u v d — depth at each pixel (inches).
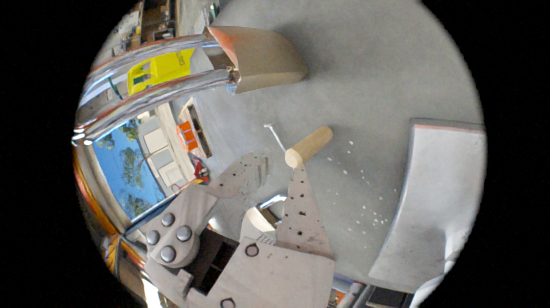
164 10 57.76
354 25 1.98
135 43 53.58
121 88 101.27
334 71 2.90
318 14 2.30
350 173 3.84
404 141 2.43
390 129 2.58
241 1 3.39
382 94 2.39
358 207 4.09
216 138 9.09
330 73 2.99
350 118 3.19
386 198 3.26
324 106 3.53
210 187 2.59
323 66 3.01
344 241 5.30
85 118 59.51
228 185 2.72
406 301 5.03
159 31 64.88
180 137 111.64
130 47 57.34
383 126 2.68
